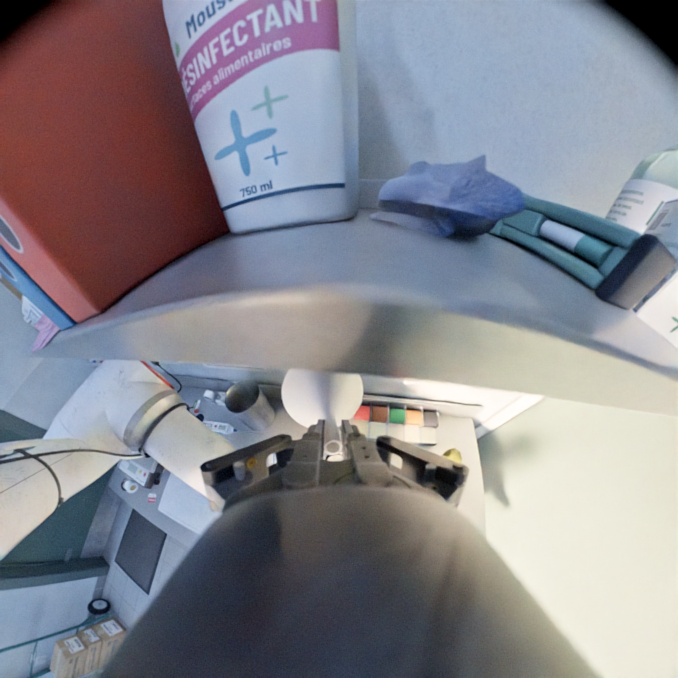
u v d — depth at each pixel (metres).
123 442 0.163
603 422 0.190
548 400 0.360
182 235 0.082
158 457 0.181
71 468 0.103
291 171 0.055
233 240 0.082
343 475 0.071
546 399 0.368
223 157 0.051
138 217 0.052
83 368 0.794
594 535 0.145
